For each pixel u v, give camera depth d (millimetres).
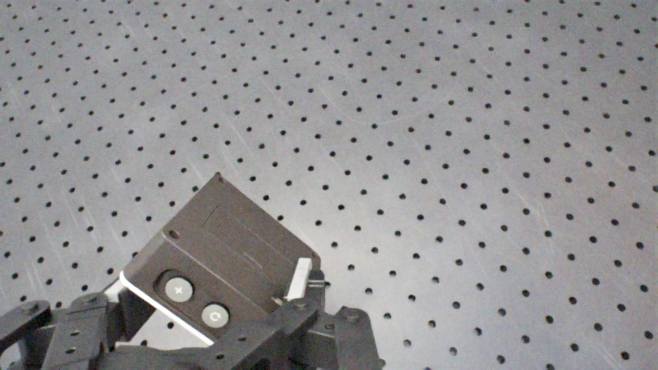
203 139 425
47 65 484
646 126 387
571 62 422
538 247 352
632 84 405
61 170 426
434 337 332
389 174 391
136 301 172
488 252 354
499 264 350
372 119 416
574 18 443
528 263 348
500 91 416
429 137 403
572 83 412
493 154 390
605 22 437
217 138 424
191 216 181
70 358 115
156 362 122
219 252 177
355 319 139
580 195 367
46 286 378
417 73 433
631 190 364
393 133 408
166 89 455
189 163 415
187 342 347
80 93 463
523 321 331
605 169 374
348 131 413
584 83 411
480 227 363
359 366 118
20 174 428
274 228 229
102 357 124
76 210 406
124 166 421
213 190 212
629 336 320
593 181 371
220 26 484
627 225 353
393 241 365
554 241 353
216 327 171
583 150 383
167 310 169
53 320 150
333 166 400
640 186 365
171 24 492
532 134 394
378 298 348
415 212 374
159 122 438
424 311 340
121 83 464
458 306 346
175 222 170
